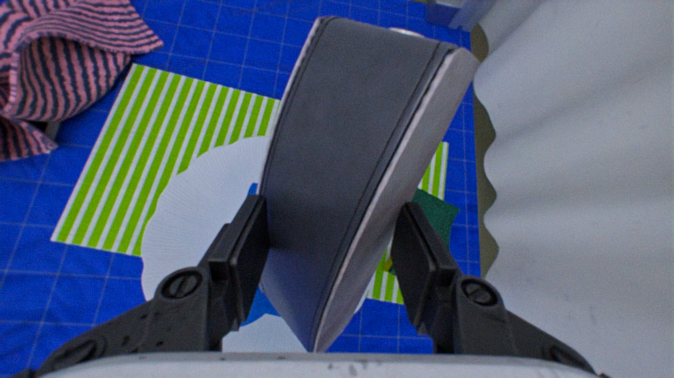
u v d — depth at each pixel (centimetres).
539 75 29.9
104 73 28.6
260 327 25.2
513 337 5.8
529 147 28.8
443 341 7.5
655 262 18.5
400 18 39.6
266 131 32.0
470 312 6.3
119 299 26.0
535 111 31.0
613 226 20.3
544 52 28.4
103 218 27.1
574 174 25.0
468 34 41.0
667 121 18.1
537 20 28.7
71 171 28.0
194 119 30.9
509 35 33.3
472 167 35.6
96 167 28.1
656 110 18.5
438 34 40.0
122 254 27.0
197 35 33.8
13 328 24.3
